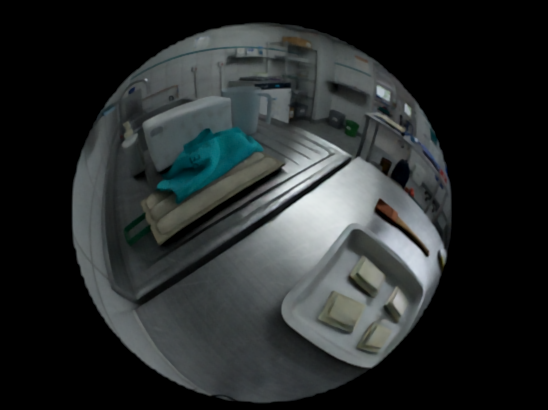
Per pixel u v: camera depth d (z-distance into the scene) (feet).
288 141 1.594
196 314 0.594
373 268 0.668
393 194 1.099
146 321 0.516
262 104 5.769
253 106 1.410
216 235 0.892
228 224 0.939
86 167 0.500
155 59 2.384
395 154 8.336
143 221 0.955
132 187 1.176
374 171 1.277
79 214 0.347
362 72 5.472
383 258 0.704
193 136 1.273
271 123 1.886
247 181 1.104
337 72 6.958
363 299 0.617
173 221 0.869
